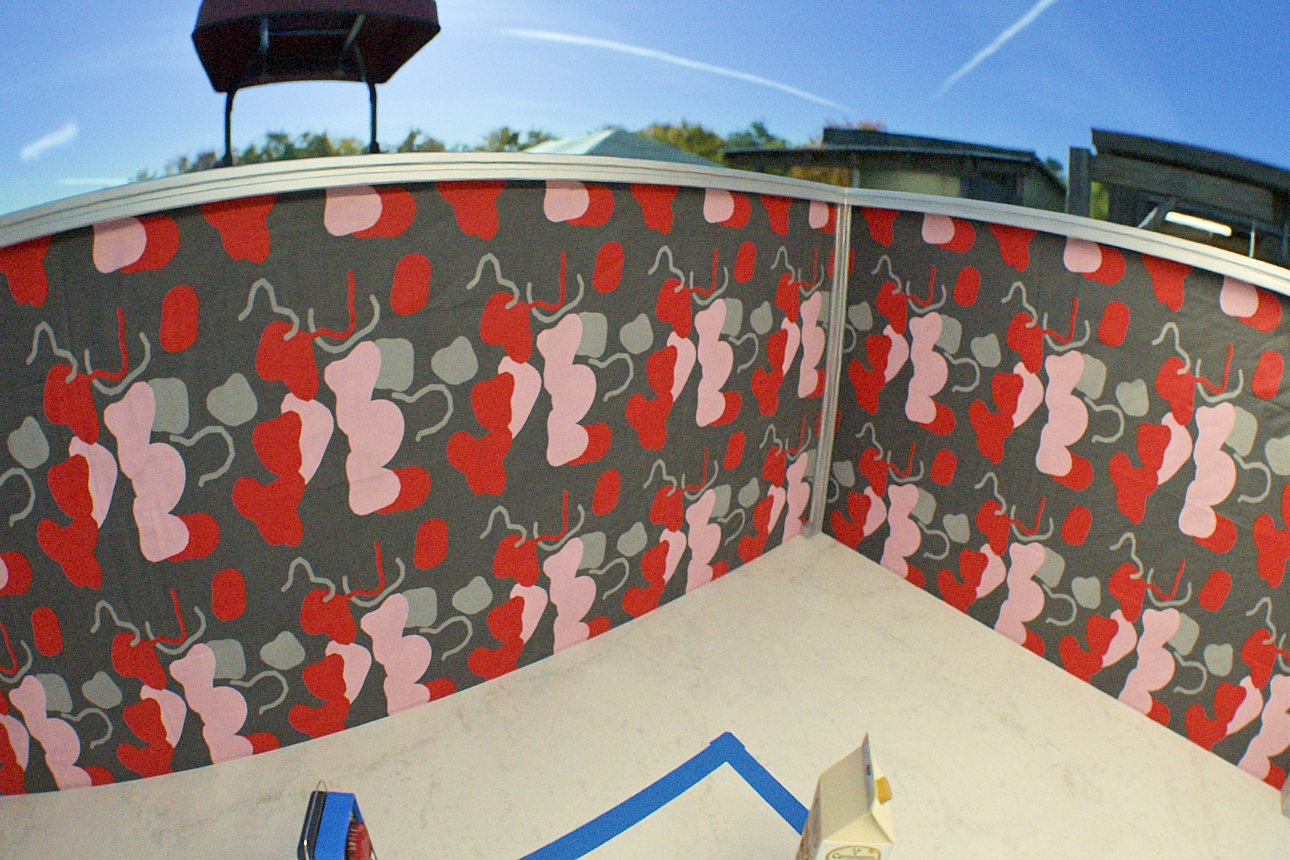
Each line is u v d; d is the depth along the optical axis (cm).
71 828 41.2
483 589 83.5
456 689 84.2
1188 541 56.2
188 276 51.7
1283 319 38.8
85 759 48.1
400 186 64.8
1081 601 74.9
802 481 126.5
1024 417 84.5
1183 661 55.4
